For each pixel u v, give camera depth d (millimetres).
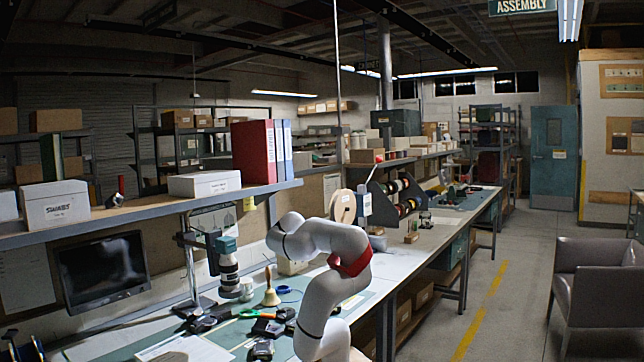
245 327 1222
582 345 2144
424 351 2409
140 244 1175
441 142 3818
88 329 1136
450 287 3456
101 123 6563
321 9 5336
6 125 2288
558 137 7415
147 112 7420
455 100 8786
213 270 1167
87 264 1013
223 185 1424
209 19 5880
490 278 3569
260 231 1946
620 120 4479
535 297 3010
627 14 4891
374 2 3537
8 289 927
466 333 2582
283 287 1558
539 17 5883
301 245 861
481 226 5377
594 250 2310
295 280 1651
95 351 1008
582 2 2974
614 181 4668
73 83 5986
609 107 4569
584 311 1901
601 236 4471
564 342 1985
